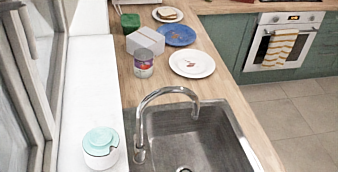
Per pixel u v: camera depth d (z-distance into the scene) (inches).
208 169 48.08
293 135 92.77
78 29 49.16
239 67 98.63
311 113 100.96
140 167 39.87
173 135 52.92
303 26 89.55
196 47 63.69
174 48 62.80
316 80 115.43
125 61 58.02
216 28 85.35
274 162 42.17
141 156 39.13
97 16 48.23
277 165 41.81
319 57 104.33
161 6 77.41
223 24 84.89
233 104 50.75
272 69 100.50
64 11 46.48
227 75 56.87
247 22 86.26
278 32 85.45
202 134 53.59
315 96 107.98
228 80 55.71
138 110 33.21
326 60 106.37
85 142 29.44
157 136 52.37
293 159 85.68
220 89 53.55
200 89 53.16
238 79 102.83
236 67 98.31
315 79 115.88
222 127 50.47
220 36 87.78
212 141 52.53
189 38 65.43
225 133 49.38
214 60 60.42
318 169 83.43
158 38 58.10
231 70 99.27
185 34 67.20
